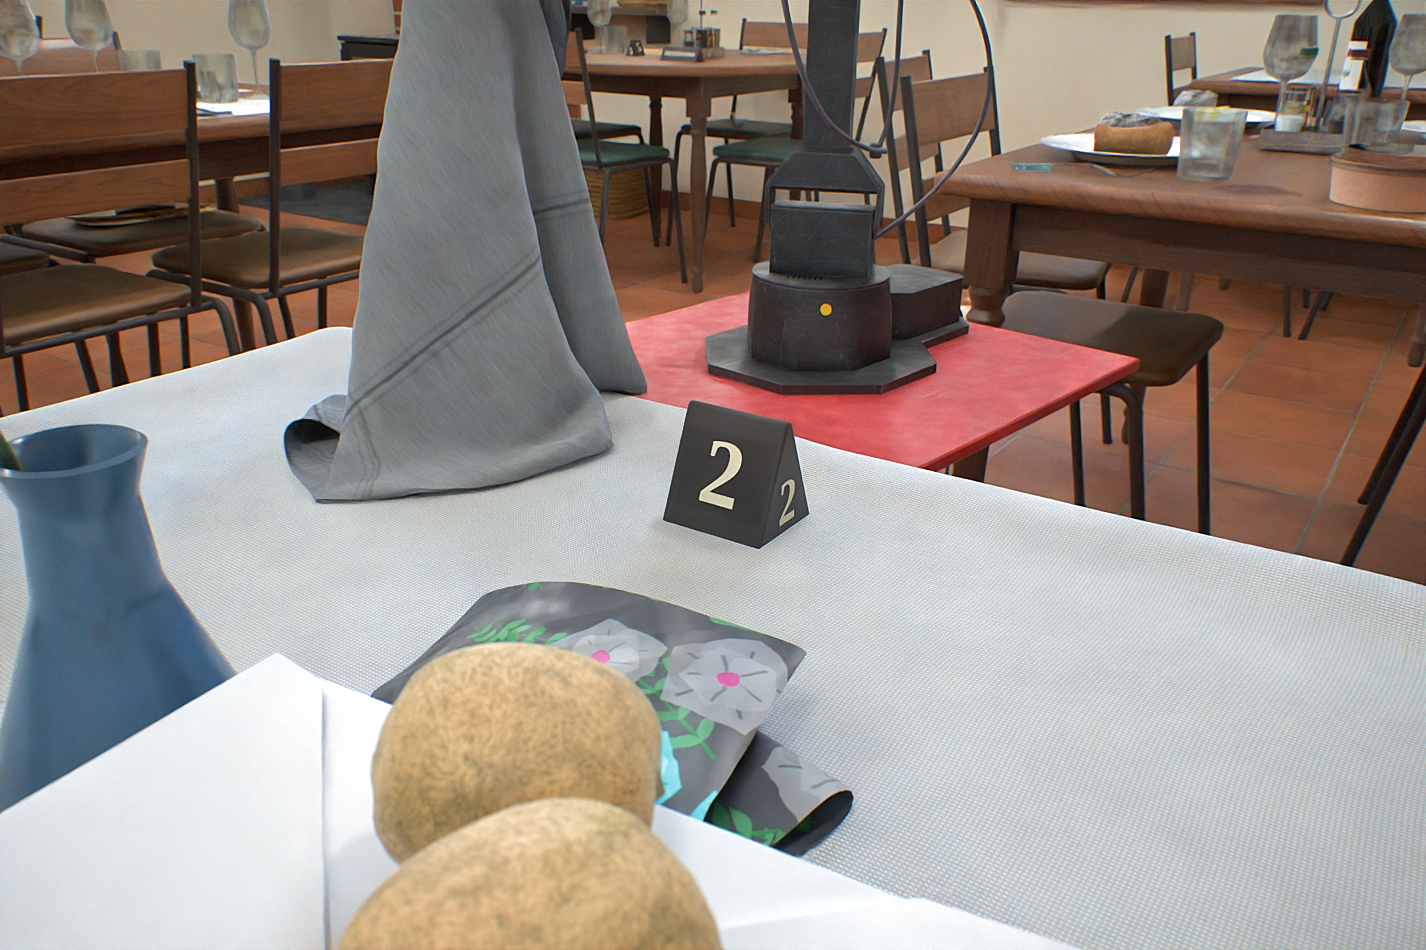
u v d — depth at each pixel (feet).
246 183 18.497
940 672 1.422
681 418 2.159
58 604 0.905
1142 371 5.634
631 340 3.679
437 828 0.592
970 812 1.181
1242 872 1.107
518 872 0.474
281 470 1.979
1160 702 1.369
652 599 1.350
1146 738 1.303
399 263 1.868
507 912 0.458
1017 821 1.170
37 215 5.803
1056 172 5.366
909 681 1.403
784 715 1.334
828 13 3.128
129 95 5.944
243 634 1.483
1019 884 1.088
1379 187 4.483
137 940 0.607
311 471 1.965
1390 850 1.139
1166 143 5.666
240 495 1.881
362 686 1.377
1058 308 6.655
